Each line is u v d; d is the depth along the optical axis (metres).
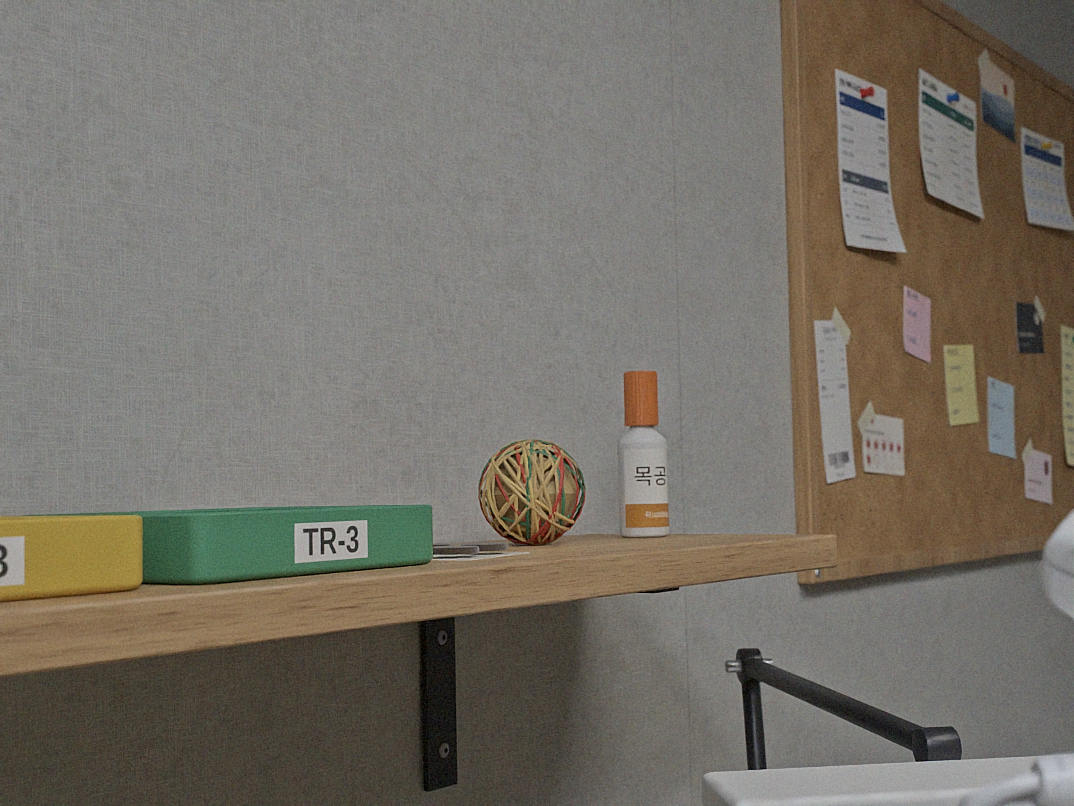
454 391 0.828
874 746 1.256
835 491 1.195
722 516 1.066
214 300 0.690
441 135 0.830
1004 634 1.527
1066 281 1.720
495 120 0.871
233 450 0.694
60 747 0.611
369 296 0.775
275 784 0.706
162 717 0.654
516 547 0.739
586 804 0.912
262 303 0.714
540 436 0.892
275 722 0.708
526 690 0.868
